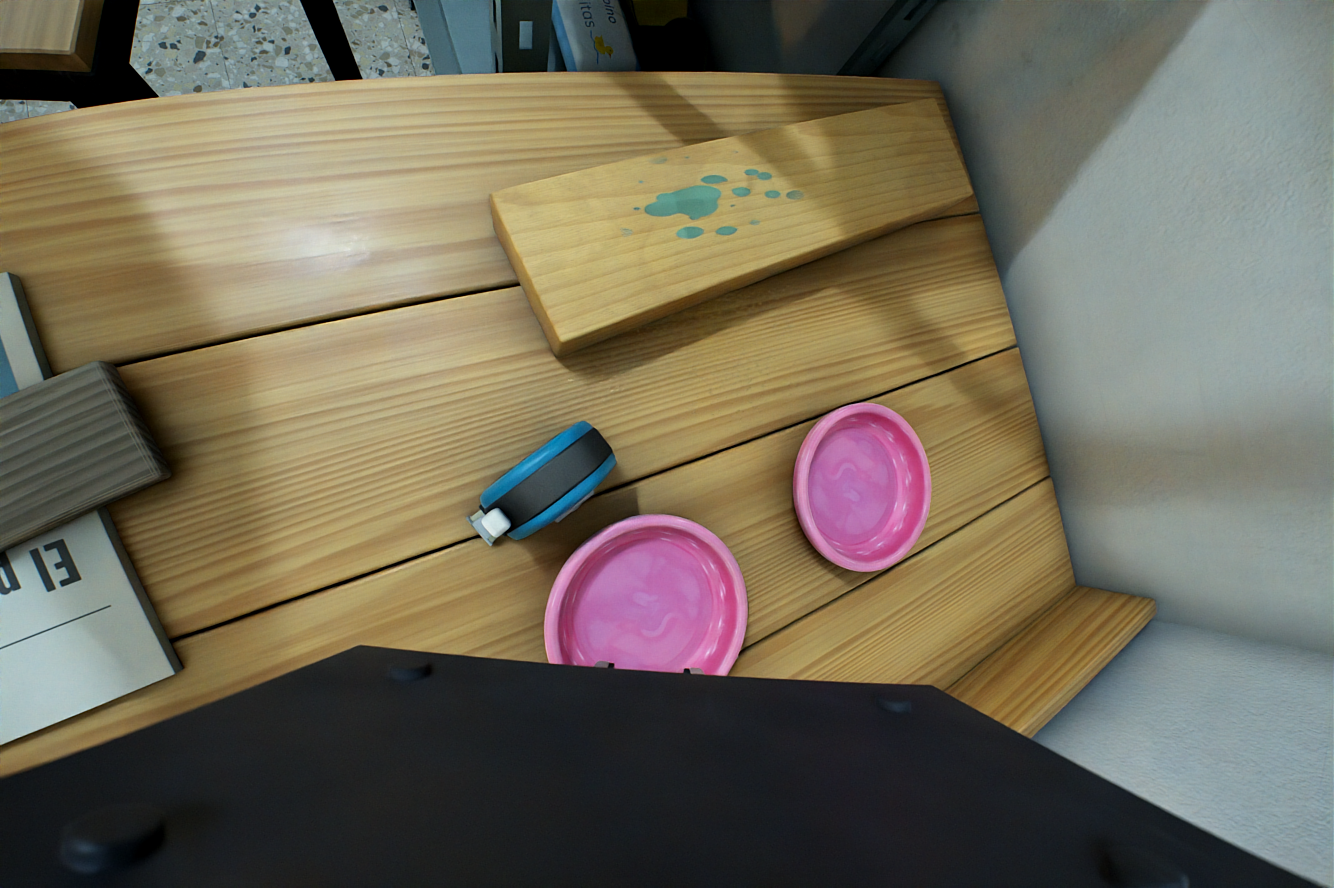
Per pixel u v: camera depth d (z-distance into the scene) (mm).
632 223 262
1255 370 298
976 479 406
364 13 1028
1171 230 318
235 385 219
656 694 74
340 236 240
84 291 197
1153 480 377
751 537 319
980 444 411
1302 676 286
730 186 287
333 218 239
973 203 430
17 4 184
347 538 233
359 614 233
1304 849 191
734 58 691
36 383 183
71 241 195
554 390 277
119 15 224
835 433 340
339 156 241
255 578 217
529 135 280
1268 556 316
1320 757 230
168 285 210
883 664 356
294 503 225
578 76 294
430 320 254
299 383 229
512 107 277
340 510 233
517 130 278
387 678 68
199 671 205
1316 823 199
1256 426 305
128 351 203
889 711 74
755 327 331
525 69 348
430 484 249
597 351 288
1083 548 449
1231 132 271
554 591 242
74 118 196
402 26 1058
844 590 346
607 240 256
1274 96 247
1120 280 358
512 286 276
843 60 524
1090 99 336
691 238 275
